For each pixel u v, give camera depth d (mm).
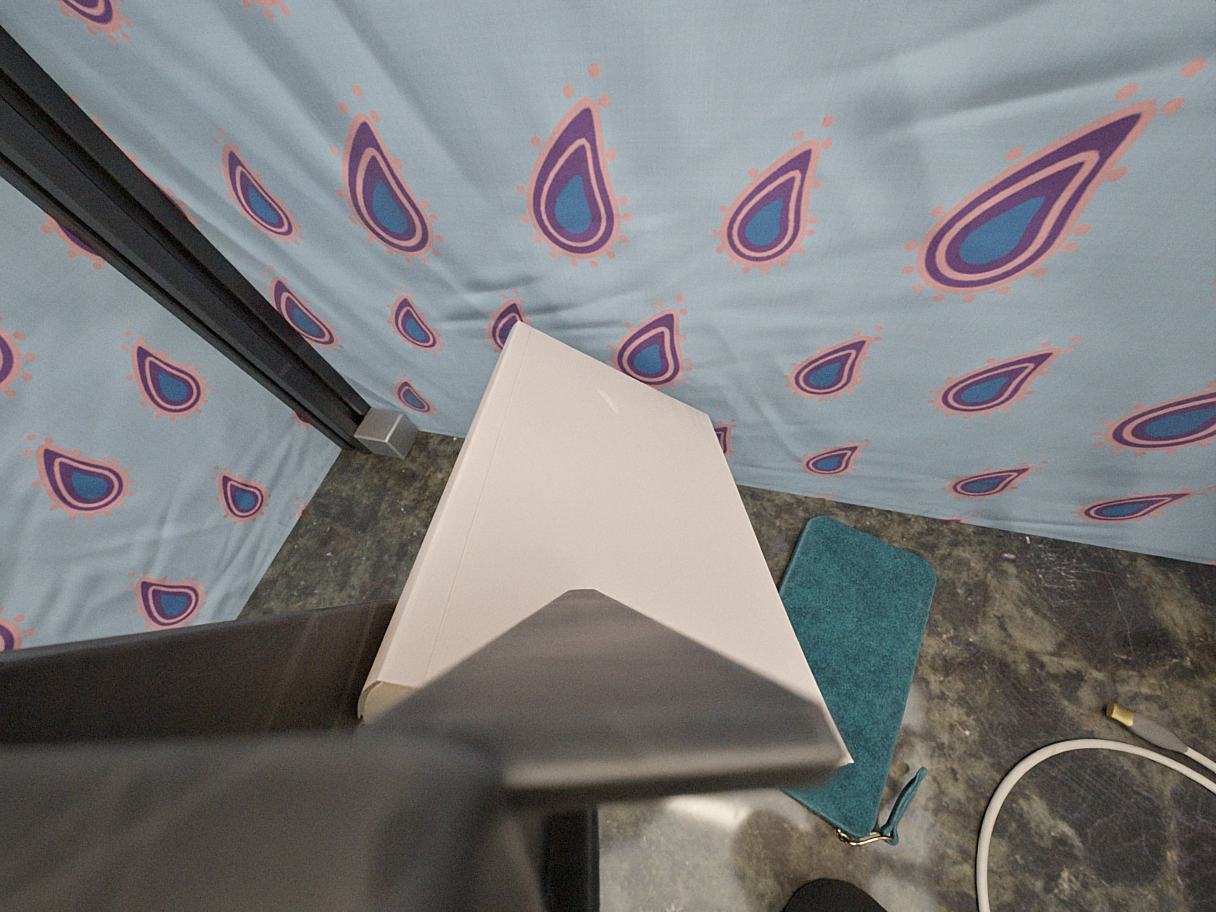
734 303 215
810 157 153
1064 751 263
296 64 168
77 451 256
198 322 294
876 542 318
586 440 174
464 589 100
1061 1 108
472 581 103
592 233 201
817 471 329
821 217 169
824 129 145
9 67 186
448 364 329
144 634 56
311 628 77
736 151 157
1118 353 186
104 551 276
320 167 206
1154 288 160
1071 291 169
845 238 174
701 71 140
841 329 213
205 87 185
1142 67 114
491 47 148
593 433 181
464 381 344
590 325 254
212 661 57
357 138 189
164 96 193
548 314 255
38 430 239
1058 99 124
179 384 301
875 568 308
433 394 376
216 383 324
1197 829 239
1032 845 244
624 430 197
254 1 153
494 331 281
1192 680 273
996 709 278
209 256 274
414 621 89
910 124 138
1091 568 313
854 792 248
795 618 299
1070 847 242
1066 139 131
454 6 141
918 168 147
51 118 202
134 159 230
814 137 147
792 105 141
